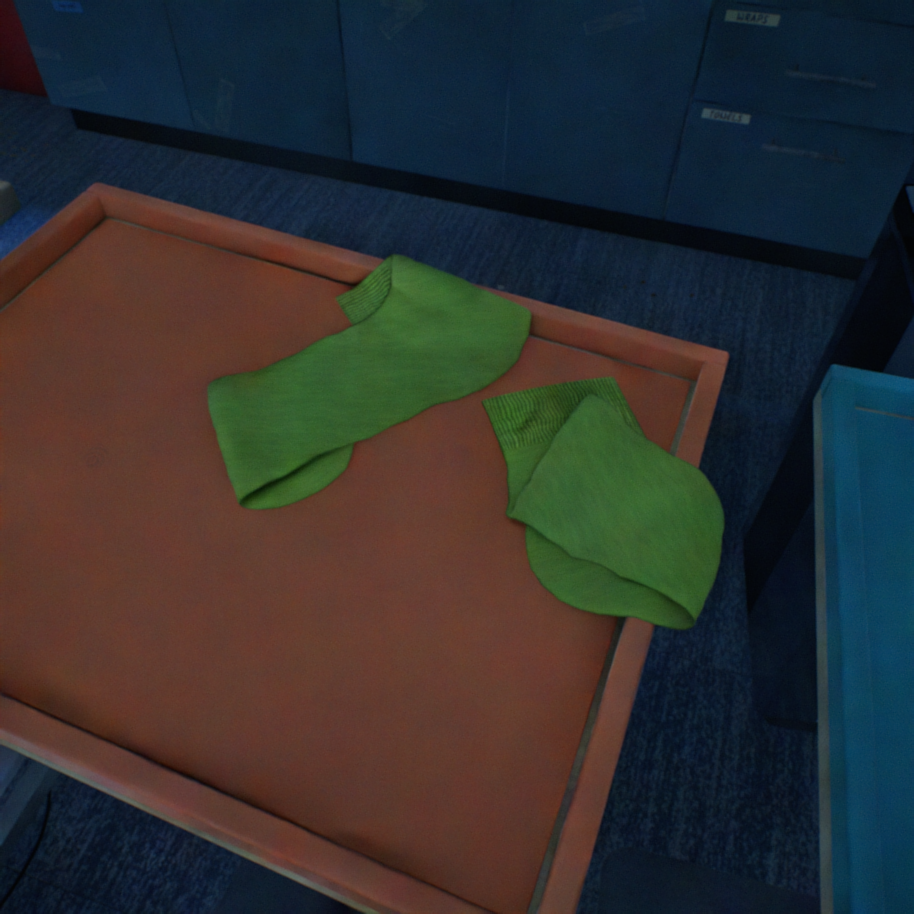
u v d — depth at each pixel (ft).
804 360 6.085
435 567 1.276
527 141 6.466
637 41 5.685
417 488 1.372
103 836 3.930
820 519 1.352
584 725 1.123
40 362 1.540
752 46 5.489
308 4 6.205
